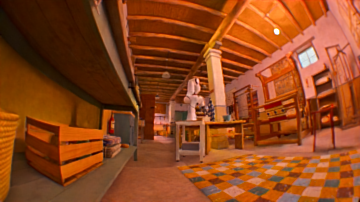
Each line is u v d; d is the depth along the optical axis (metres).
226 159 1.462
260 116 4.050
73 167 0.279
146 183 0.790
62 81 0.611
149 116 5.480
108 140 0.760
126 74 0.710
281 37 2.524
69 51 0.408
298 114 1.201
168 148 2.839
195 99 1.817
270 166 0.811
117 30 0.362
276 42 2.814
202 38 3.268
